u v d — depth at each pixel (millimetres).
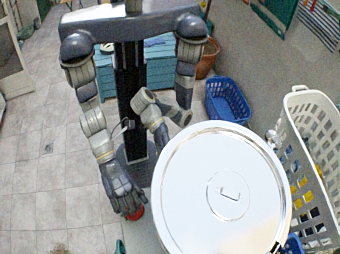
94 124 484
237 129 366
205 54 2152
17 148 1659
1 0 1152
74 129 1872
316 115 703
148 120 614
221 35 2230
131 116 1093
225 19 2061
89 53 540
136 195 495
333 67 861
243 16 1722
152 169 1447
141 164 1461
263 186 314
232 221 277
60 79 2274
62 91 2156
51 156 1672
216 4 2171
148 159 1490
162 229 256
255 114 1848
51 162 1637
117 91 926
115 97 2157
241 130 366
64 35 533
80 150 1750
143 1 617
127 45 772
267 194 305
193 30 611
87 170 1646
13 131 1764
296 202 618
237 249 252
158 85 2157
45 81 2242
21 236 1189
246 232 267
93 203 1488
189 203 292
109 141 495
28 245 1165
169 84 2191
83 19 525
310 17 869
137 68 873
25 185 1460
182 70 727
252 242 258
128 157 1393
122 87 920
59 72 2351
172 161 331
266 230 268
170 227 269
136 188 512
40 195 1441
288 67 1294
